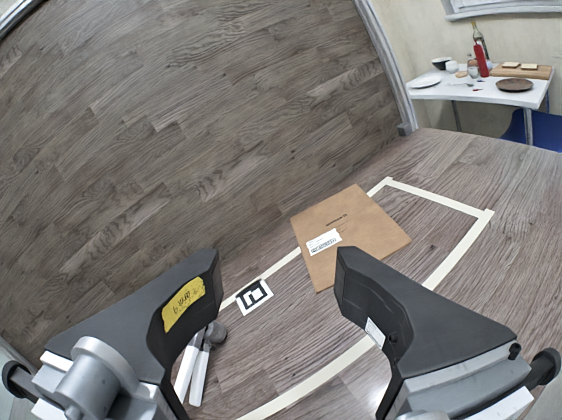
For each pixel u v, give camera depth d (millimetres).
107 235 563
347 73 700
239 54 571
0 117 341
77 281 550
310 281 516
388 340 78
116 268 593
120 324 63
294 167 721
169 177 595
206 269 101
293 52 621
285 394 333
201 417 339
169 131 564
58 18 339
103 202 539
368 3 614
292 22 592
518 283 272
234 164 652
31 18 294
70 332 54
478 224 403
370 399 272
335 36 650
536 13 586
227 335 489
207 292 102
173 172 596
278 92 641
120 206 561
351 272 101
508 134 946
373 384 289
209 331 446
